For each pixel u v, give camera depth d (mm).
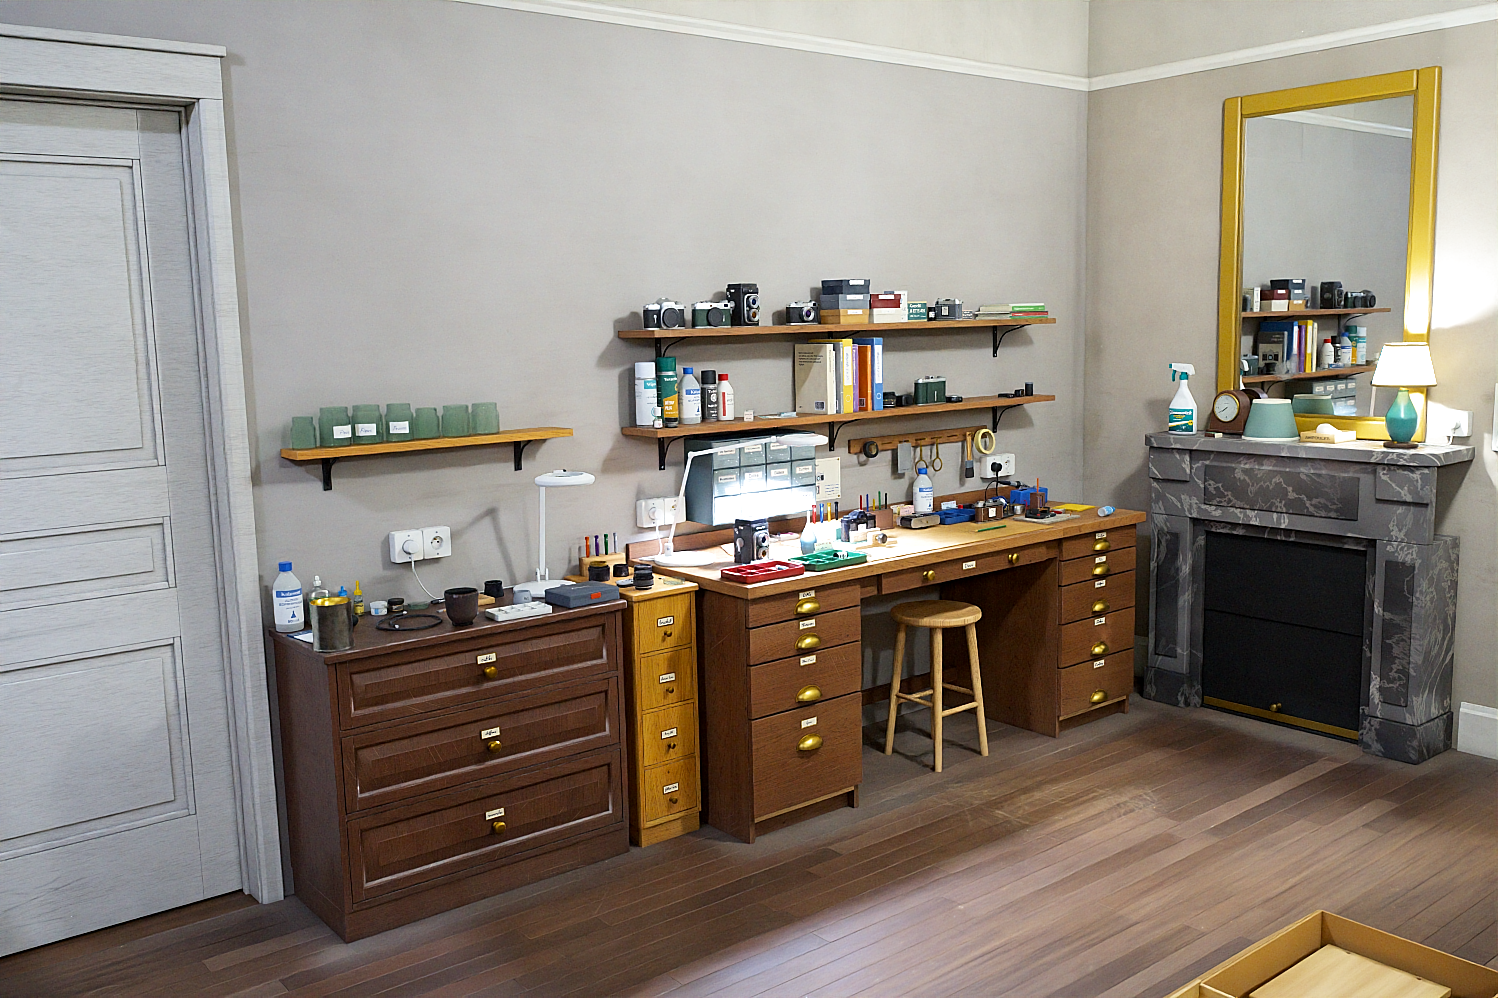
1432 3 4265
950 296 4947
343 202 3451
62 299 3155
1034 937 3198
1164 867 3579
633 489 4121
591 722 3643
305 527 3471
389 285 3553
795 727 3845
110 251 3212
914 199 4778
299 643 3254
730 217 4258
